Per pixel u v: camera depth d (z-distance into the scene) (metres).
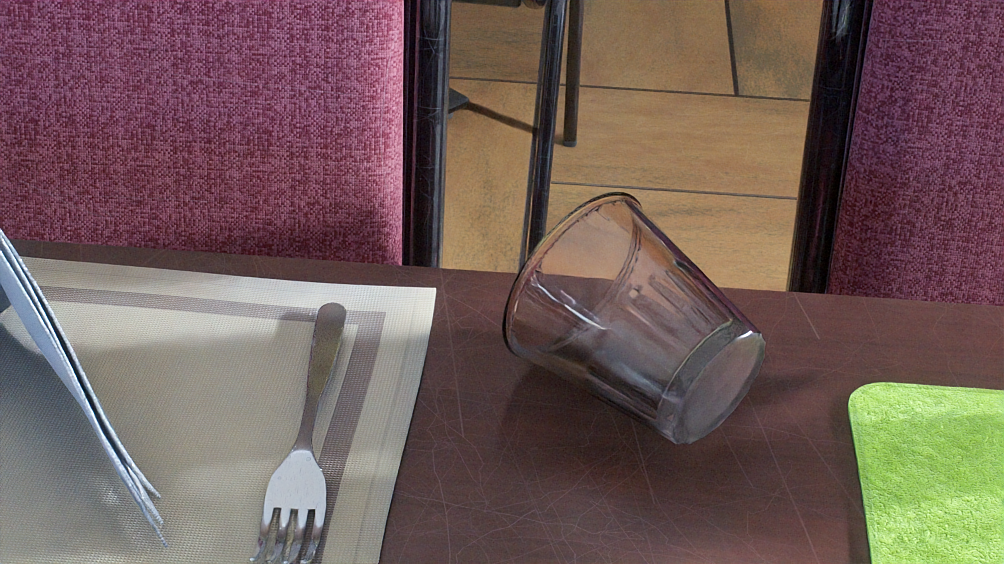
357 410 0.770
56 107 1.155
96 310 0.827
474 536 0.710
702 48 2.841
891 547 0.712
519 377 0.802
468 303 0.851
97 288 0.842
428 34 1.151
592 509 0.727
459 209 2.386
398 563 0.695
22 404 0.766
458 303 0.851
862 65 1.175
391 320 0.831
